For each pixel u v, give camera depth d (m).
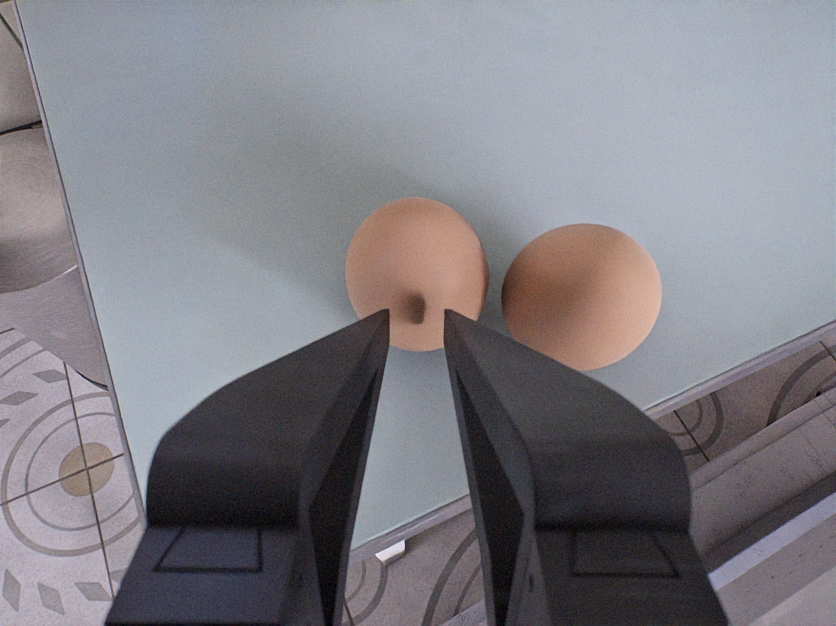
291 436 0.075
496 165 0.220
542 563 0.068
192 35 0.252
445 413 0.178
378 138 0.227
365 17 0.257
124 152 0.224
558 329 0.148
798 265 0.201
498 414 0.088
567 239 0.149
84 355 0.833
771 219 0.209
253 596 0.065
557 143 0.225
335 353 0.109
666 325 0.191
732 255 0.202
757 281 0.198
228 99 0.236
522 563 0.078
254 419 0.080
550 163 0.221
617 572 0.067
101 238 0.207
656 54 0.246
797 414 0.817
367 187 0.216
